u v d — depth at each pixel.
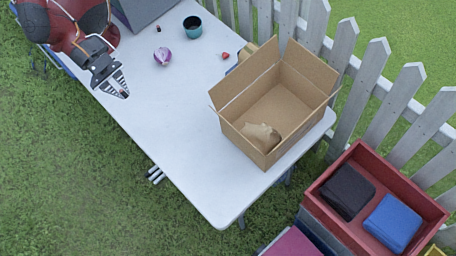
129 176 2.119
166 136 1.416
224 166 1.349
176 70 1.536
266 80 1.368
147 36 1.621
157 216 2.025
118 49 1.605
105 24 1.278
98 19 1.234
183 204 2.040
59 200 2.106
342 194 1.414
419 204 1.380
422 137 1.243
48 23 1.023
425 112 1.150
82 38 1.134
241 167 1.342
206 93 1.479
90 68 1.060
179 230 1.961
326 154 1.938
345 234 1.333
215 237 1.942
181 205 2.025
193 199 1.308
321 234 1.585
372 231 1.396
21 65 2.513
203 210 1.289
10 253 1.995
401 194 1.435
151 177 2.096
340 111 2.188
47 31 1.028
